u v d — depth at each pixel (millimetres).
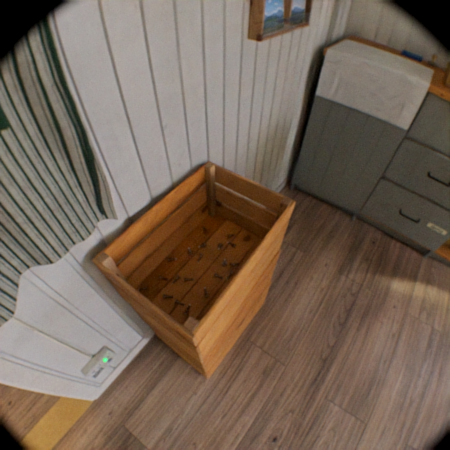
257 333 1199
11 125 288
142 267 767
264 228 861
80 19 327
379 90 1006
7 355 522
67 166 395
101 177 428
